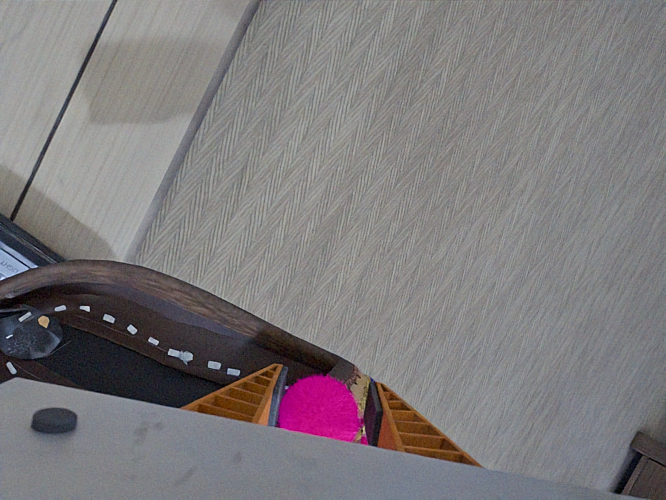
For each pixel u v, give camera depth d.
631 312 2.059
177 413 0.090
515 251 1.769
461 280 1.716
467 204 1.651
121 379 0.235
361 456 0.084
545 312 1.890
